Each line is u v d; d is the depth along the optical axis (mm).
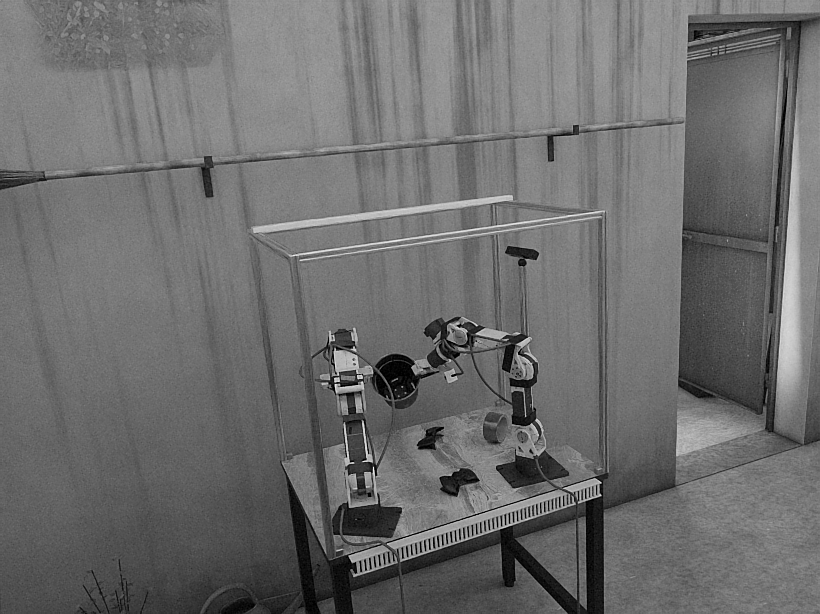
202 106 2060
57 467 2130
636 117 2657
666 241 2848
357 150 2143
